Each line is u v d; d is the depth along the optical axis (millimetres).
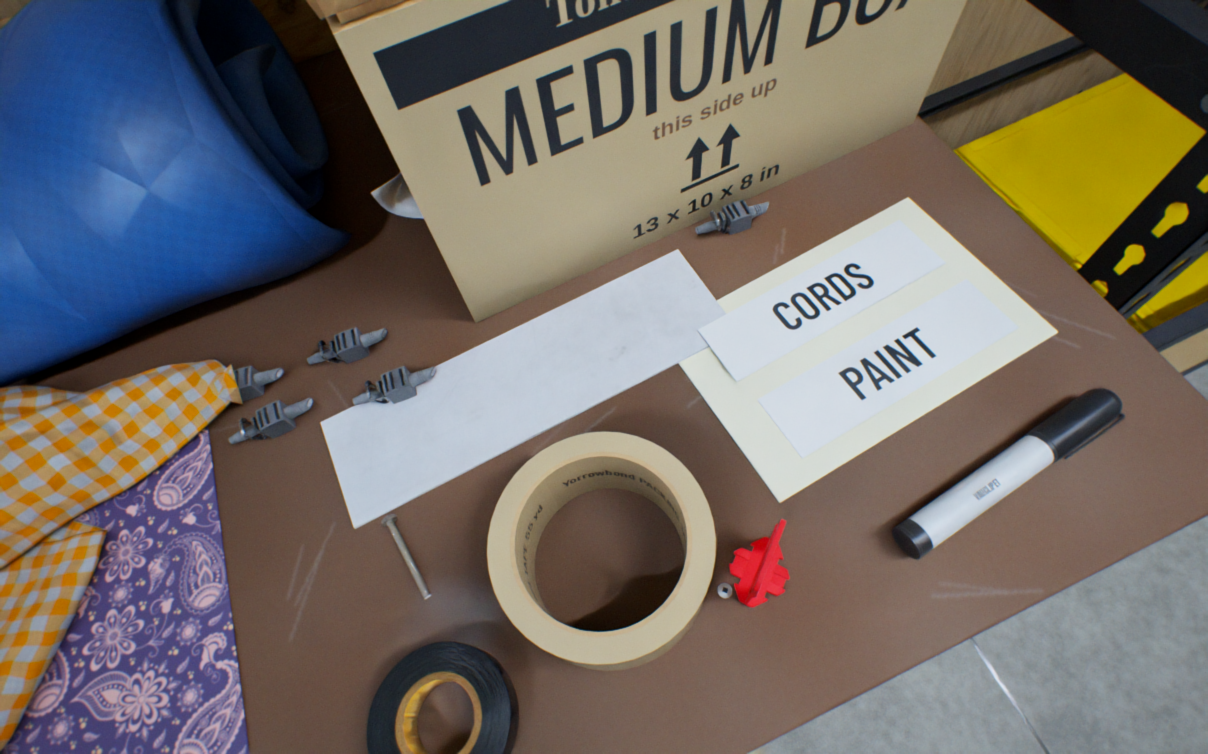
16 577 334
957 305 366
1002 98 1059
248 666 309
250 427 360
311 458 358
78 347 371
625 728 283
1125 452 320
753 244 401
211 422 375
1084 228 913
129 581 333
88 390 393
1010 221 392
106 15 324
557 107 290
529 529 303
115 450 350
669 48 293
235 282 374
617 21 269
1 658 303
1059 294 366
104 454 346
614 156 332
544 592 313
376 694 281
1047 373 344
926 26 363
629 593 309
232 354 397
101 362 403
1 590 331
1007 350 351
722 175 386
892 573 303
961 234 391
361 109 495
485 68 259
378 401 362
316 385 381
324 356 374
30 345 358
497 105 275
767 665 290
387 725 275
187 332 408
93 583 334
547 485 298
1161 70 352
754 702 283
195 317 413
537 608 264
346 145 477
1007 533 307
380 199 404
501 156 298
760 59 324
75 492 339
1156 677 1005
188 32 342
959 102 943
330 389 378
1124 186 941
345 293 411
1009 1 875
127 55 318
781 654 291
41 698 309
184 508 350
